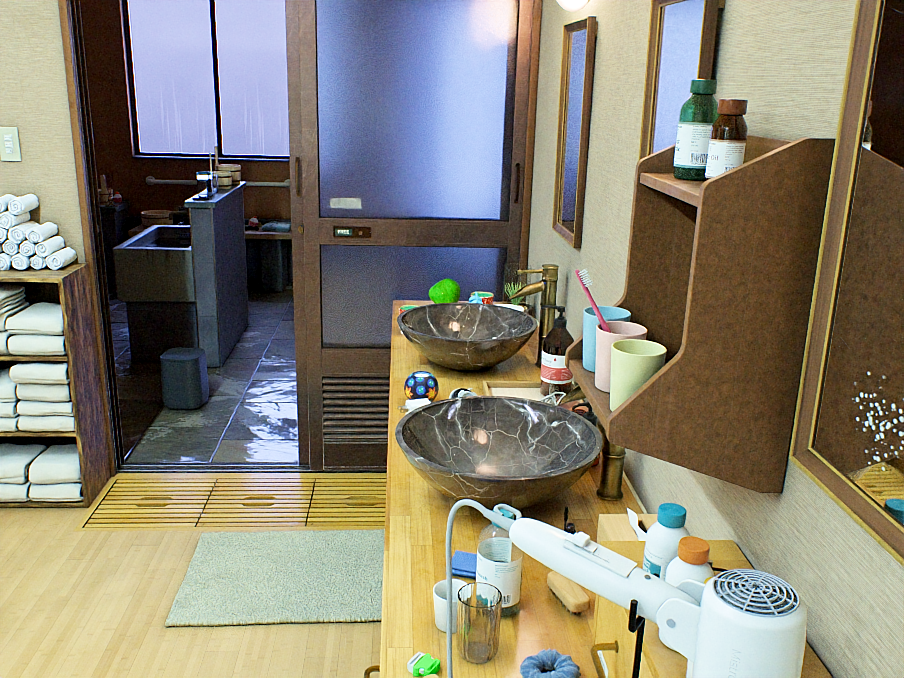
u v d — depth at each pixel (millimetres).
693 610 629
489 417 1870
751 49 1194
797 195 965
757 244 980
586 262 2232
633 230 1247
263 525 3061
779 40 1106
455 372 2457
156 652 2371
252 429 3893
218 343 4655
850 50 875
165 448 3667
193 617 2504
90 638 2421
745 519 1200
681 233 1253
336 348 3332
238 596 2622
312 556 2855
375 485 3391
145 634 2446
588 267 2208
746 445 1058
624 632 1083
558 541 697
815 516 1000
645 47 1712
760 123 1162
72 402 3013
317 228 3178
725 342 1014
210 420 3979
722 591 617
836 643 949
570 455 1733
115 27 6104
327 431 3436
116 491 3284
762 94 1157
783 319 1010
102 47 6139
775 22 1119
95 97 6240
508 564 1301
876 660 870
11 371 2949
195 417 4007
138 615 2531
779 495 1094
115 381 3392
